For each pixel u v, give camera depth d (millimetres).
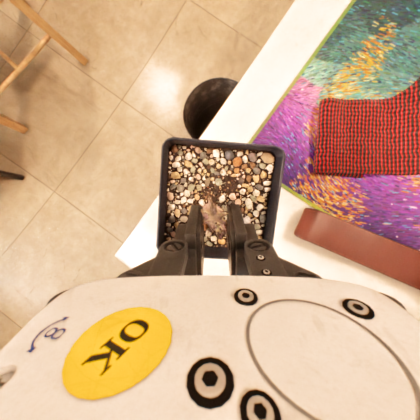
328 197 342
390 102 339
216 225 118
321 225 319
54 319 65
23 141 1408
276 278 77
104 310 66
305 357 51
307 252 341
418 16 348
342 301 66
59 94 1405
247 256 100
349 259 319
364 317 62
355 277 333
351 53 353
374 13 354
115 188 1331
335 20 361
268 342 54
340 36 357
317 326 58
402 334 59
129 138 1343
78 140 1375
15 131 1417
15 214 1381
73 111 1390
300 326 58
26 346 59
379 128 336
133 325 59
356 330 58
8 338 1332
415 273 316
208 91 1061
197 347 53
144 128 1338
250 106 365
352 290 72
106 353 53
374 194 336
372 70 348
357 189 339
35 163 1391
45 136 1397
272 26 1297
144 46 1370
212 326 58
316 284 74
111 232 1316
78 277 1317
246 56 1302
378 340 57
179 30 1353
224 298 67
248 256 100
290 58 364
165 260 100
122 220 1314
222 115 369
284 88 362
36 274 1343
